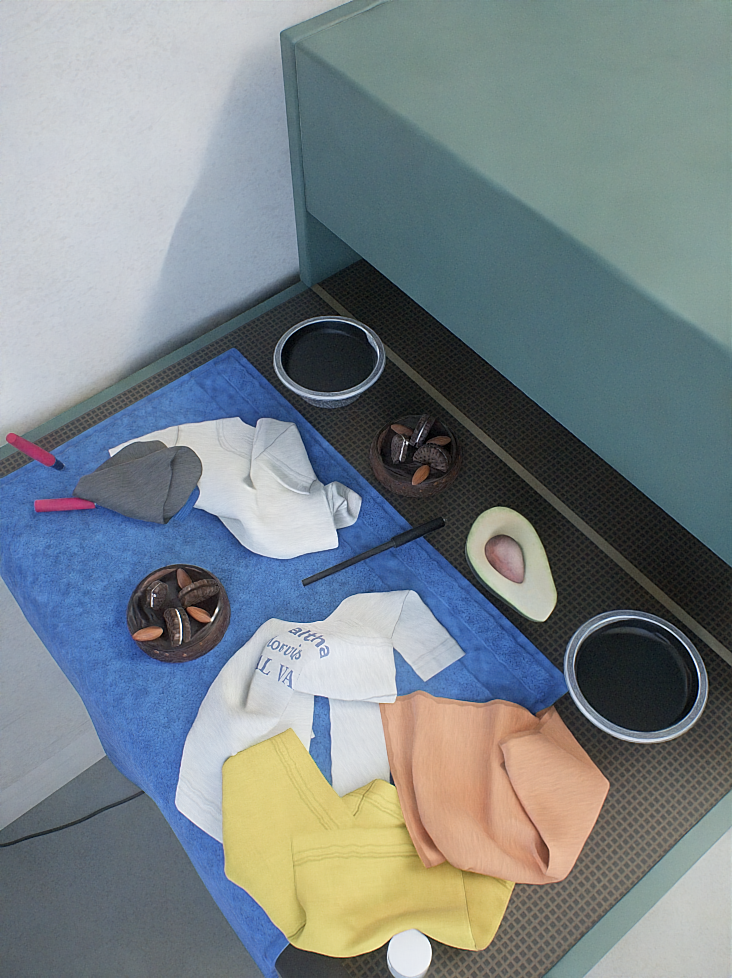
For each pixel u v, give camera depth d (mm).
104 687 819
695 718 750
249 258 1078
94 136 845
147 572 873
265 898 695
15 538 900
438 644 827
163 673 816
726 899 1502
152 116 871
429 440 928
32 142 810
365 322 1060
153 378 1015
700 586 865
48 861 1542
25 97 779
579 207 713
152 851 1550
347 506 901
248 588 863
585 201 717
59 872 1532
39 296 922
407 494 918
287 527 877
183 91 875
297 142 936
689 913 1491
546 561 844
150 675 815
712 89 799
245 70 904
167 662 818
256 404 988
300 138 931
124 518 907
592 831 741
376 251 927
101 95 823
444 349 1036
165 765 777
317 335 1011
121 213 920
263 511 885
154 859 1543
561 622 845
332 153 894
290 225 1087
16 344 942
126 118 854
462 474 939
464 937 658
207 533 897
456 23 861
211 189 974
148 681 811
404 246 880
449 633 835
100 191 888
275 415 979
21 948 1469
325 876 701
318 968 692
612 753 777
